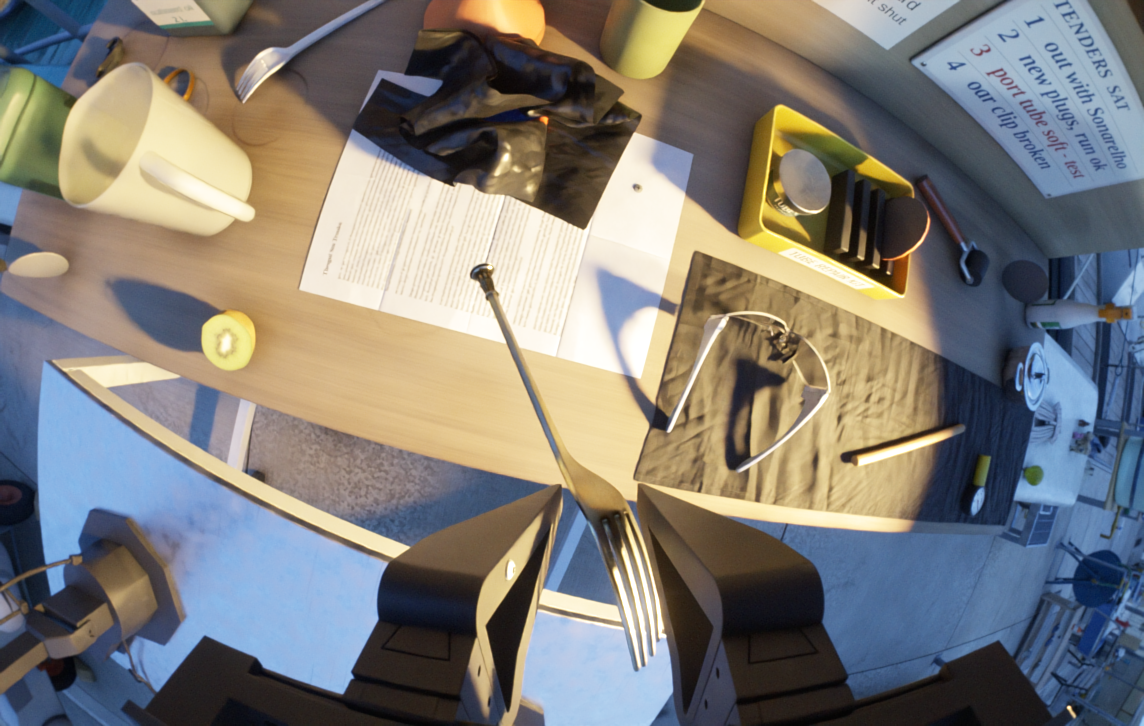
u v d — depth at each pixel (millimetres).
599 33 369
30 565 911
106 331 308
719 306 396
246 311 337
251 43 316
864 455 419
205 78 311
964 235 451
